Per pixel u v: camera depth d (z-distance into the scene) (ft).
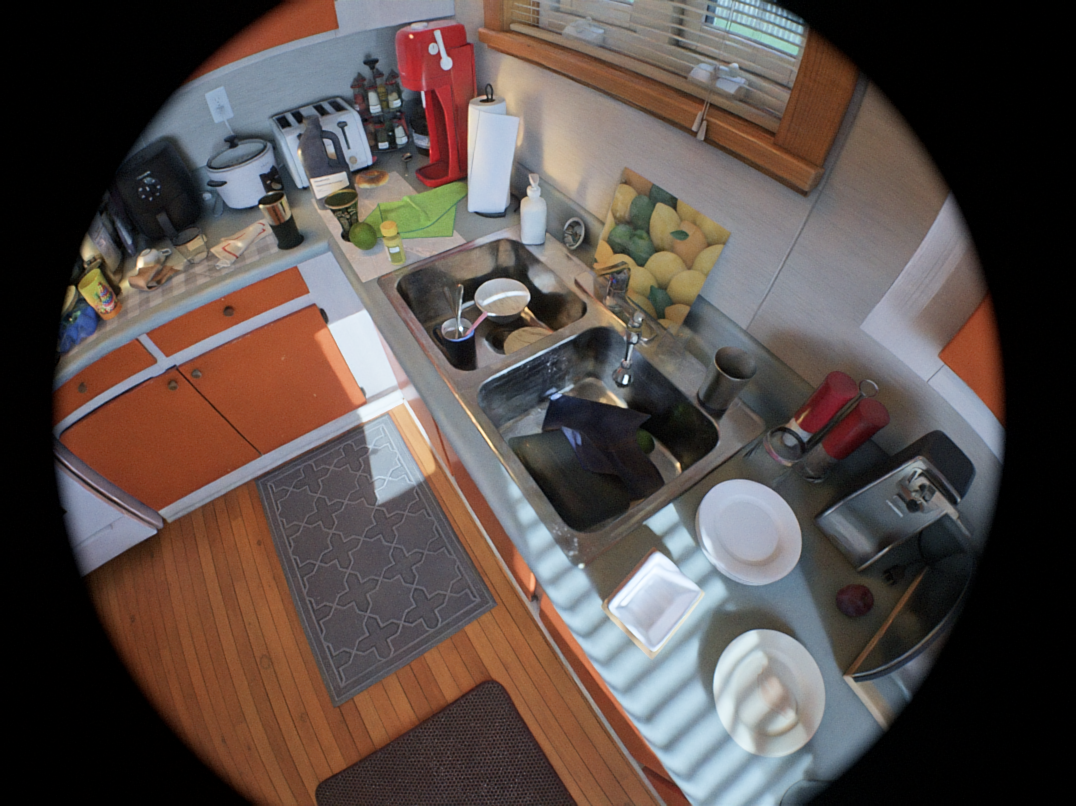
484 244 3.601
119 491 4.166
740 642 1.825
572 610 1.965
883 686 1.549
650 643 1.746
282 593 4.506
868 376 2.058
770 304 2.400
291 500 5.130
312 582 4.574
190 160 4.042
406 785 3.496
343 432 5.727
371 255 3.512
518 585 4.572
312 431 5.477
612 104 2.646
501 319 3.644
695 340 2.967
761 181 2.075
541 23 3.185
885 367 1.954
